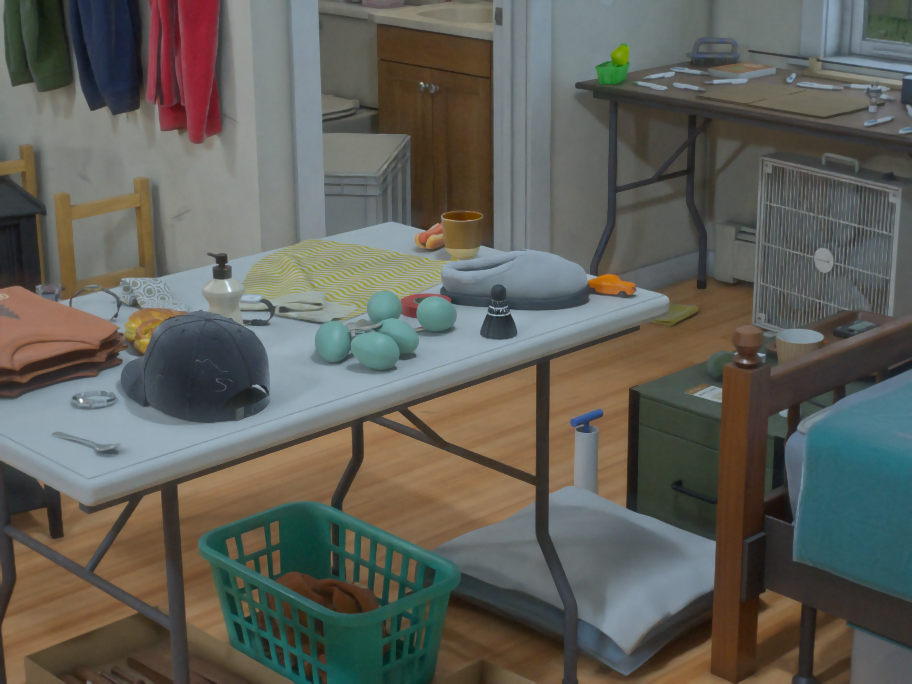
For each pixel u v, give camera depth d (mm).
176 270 4912
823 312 5493
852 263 5027
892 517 3043
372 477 4287
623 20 5359
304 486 4239
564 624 3253
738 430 3178
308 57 4536
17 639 3523
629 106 5467
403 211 6000
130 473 2432
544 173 5246
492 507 4111
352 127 6549
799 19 5402
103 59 4701
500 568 3524
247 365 2594
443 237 3362
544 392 3158
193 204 4777
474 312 3082
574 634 3252
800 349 3796
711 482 3743
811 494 3165
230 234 4682
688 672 3371
